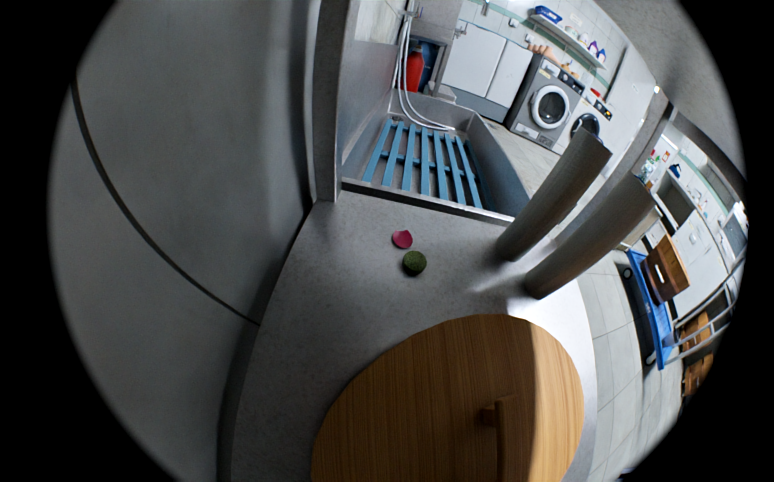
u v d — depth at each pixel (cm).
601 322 42.9
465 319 21.2
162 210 6.9
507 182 62.0
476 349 18.6
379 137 78.1
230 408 10.3
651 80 74.5
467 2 123.3
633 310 46.5
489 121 171.1
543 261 26.8
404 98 103.2
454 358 17.7
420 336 19.1
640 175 284.1
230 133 12.5
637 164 17.8
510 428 9.1
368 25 36.0
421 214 35.7
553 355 17.8
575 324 23.8
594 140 15.2
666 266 32.8
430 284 26.6
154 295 5.7
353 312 21.9
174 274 8.0
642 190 10.6
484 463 7.7
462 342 19.1
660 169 216.6
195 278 10.4
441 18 73.0
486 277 28.9
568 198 20.7
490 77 143.5
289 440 9.0
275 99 17.3
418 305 24.2
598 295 52.1
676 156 67.2
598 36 93.0
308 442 9.5
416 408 13.3
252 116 14.7
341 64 18.0
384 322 21.8
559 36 119.2
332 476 6.0
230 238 15.3
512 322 21.4
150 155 5.2
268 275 24.3
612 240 15.1
